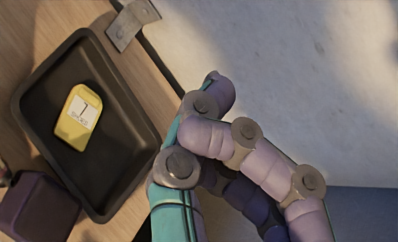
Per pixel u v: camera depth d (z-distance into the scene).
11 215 0.473
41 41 0.549
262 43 0.542
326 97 0.545
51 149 0.550
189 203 0.145
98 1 0.596
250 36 0.545
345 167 0.609
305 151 0.632
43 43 0.551
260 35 0.536
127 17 0.618
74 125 0.561
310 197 0.152
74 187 0.540
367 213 0.555
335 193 0.605
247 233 0.653
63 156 0.559
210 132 0.154
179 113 0.167
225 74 0.615
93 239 0.583
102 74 0.584
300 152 0.639
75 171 0.568
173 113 0.662
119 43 0.610
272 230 0.164
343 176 0.624
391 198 0.547
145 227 0.801
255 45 0.550
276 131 0.637
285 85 0.568
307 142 0.617
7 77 0.524
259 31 0.532
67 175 0.536
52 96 0.552
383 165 0.567
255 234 0.643
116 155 0.602
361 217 0.556
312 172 0.157
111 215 0.568
